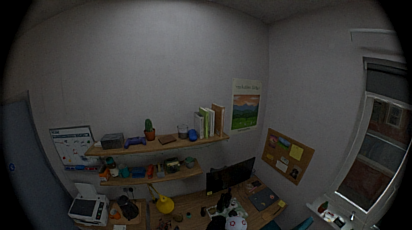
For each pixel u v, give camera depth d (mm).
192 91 870
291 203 817
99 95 607
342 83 437
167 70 759
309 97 724
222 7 747
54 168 462
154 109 797
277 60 976
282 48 884
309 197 643
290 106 920
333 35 396
